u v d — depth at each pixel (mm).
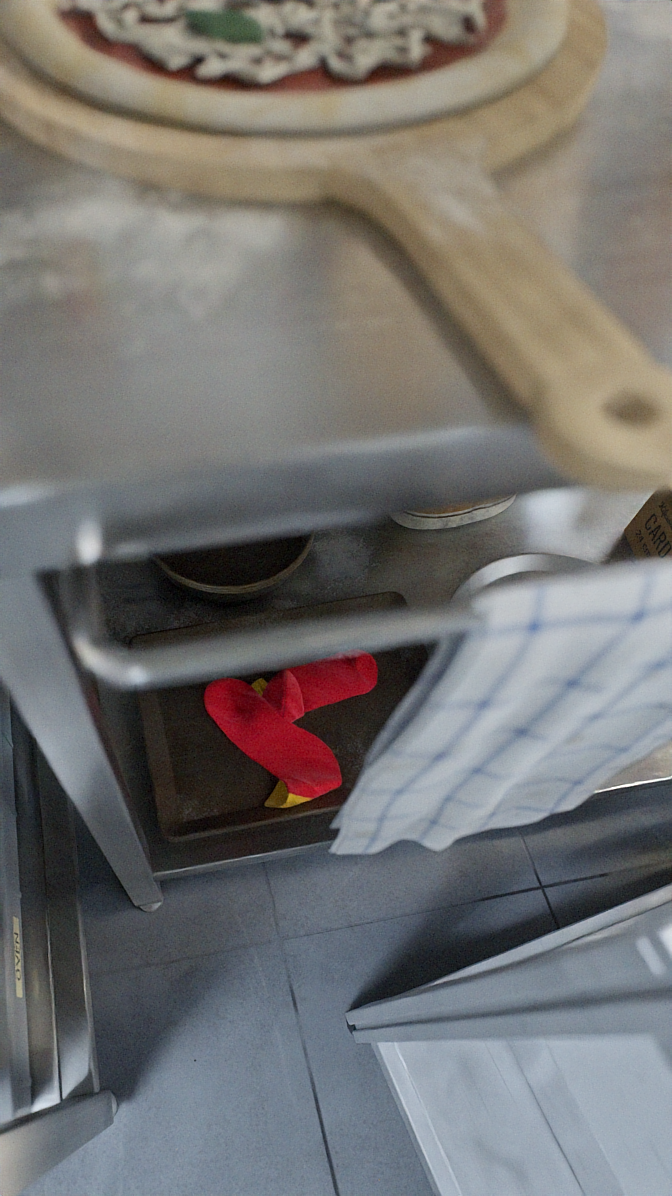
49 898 838
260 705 866
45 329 246
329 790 829
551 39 312
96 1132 703
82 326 247
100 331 245
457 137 285
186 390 230
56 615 332
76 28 328
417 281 259
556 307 231
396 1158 851
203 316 249
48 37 304
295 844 817
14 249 269
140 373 234
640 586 255
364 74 296
